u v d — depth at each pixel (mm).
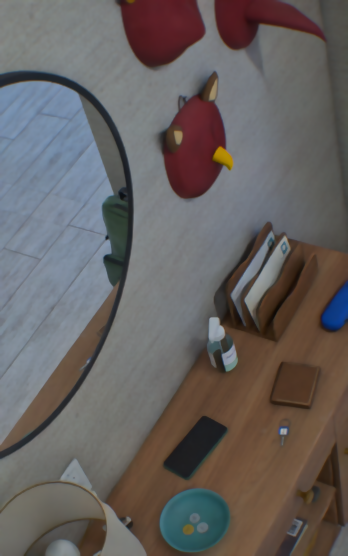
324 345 2092
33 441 1676
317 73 2301
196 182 1833
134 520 1929
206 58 1803
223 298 2193
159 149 1754
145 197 1762
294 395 2007
